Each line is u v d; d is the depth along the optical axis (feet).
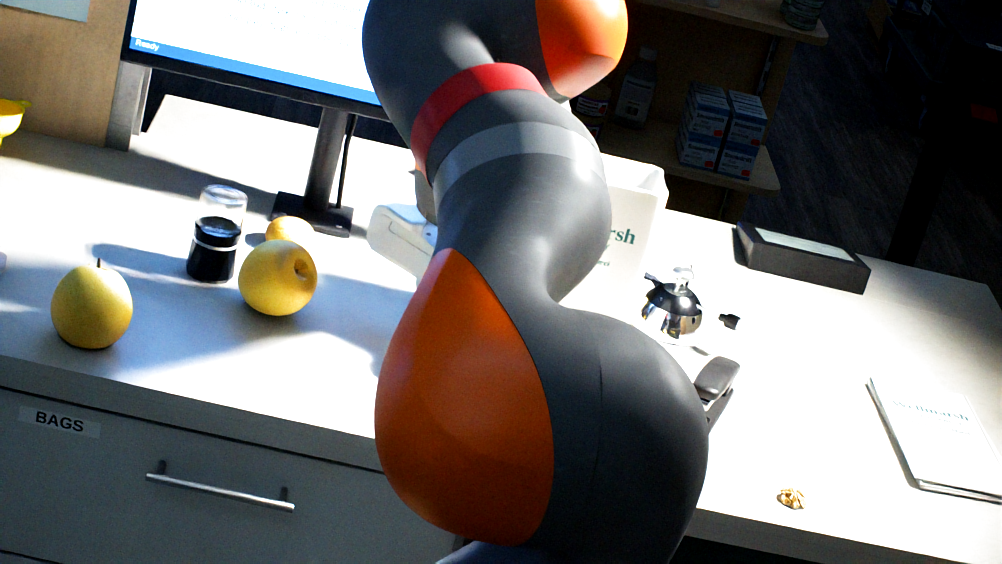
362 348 6.965
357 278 7.498
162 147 8.221
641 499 4.339
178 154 8.194
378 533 6.560
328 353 6.863
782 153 20.244
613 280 7.175
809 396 7.525
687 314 7.598
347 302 7.281
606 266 7.152
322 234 7.799
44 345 6.401
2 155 7.734
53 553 6.600
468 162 4.825
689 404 4.403
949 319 8.646
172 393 6.326
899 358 8.092
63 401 6.376
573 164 4.802
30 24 7.841
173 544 6.582
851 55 24.718
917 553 6.571
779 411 7.335
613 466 4.273
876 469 7.082
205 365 6.557
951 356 8.254
